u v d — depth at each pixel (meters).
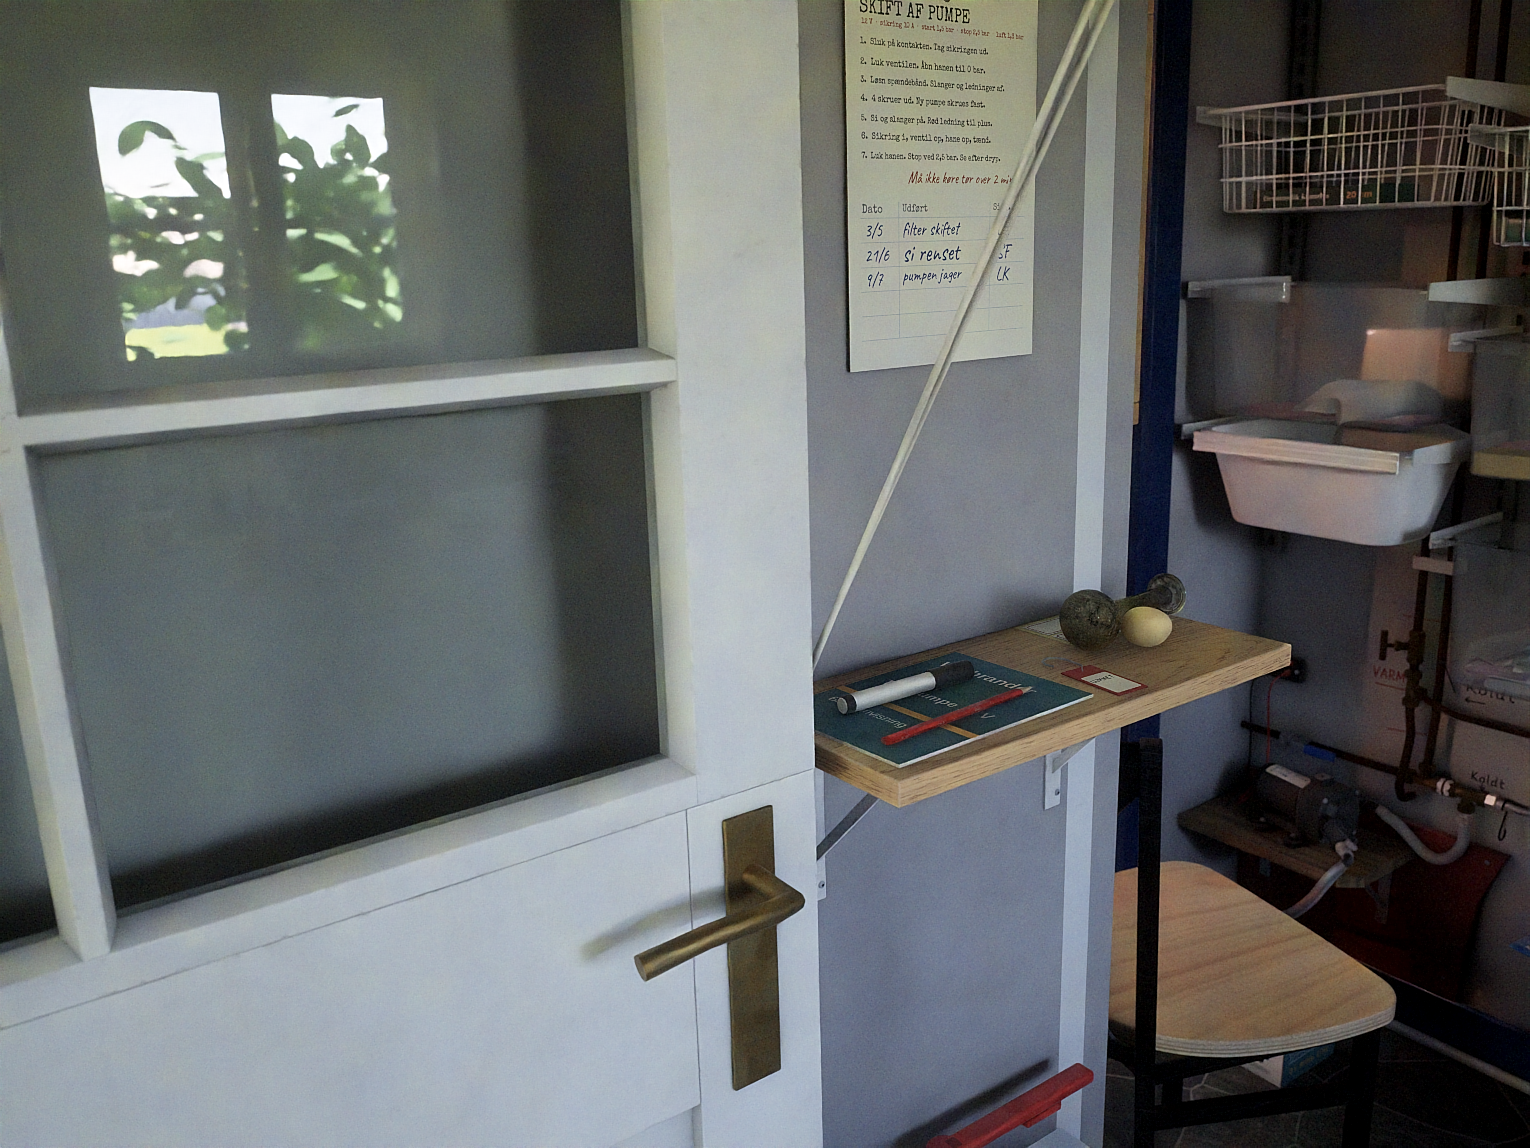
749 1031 0.879
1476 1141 2.036
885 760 0.882
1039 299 1.132
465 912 0.736
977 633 1.162
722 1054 0.874
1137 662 1.074
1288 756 2.447
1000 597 1.171
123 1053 0.635
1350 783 2.349
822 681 1.052
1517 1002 2.160
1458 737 2.169
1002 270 1.092
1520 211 1.770
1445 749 2.191
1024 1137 1.346
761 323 0.784
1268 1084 2.194
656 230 0.740
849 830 1.044
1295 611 2.383
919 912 1.184
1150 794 1.443
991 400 1.119
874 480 1.055
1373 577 2.246
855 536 1.053
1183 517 2.253
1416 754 2.235
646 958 0.750
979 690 1.011
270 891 0.673
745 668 0.825
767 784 0.854
